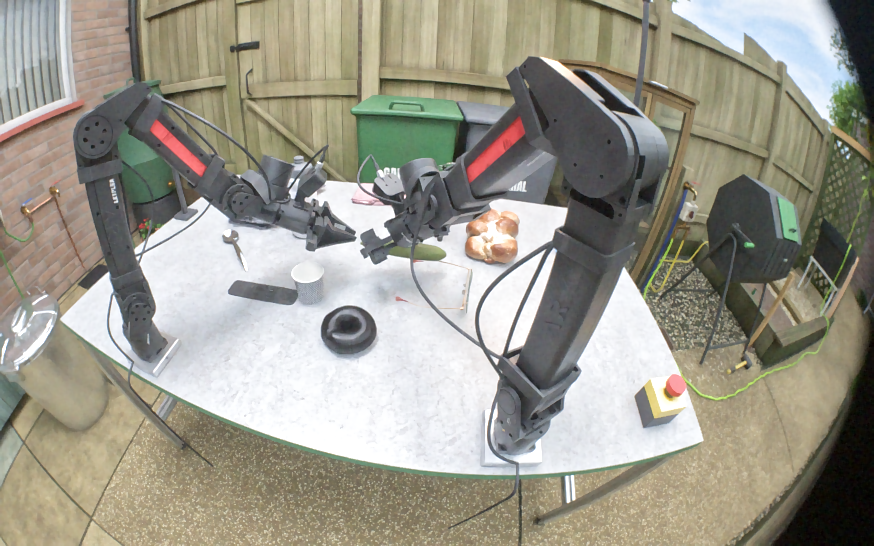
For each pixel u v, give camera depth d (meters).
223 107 1.986
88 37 1.241
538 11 1.356
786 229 0.551
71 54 1.166
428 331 0.531
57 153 1.269
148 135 0.326
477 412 0.391
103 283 0.581
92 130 0.252
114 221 0.323
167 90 1.913
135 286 0.374
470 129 1.240
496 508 0.698
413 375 0.453
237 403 0.391
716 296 1.408
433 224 0.419
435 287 0.632
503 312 0.566
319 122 1.884
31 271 1.122
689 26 1.041
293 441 0.351
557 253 0.228
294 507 0.715
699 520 0.312
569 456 0.306
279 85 1.769
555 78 0.178
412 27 1.559
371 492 0.781
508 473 0.303
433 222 0.418
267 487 0.765
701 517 0.318
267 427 0.365
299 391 0.422
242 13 1.563
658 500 0.511
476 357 0.479
